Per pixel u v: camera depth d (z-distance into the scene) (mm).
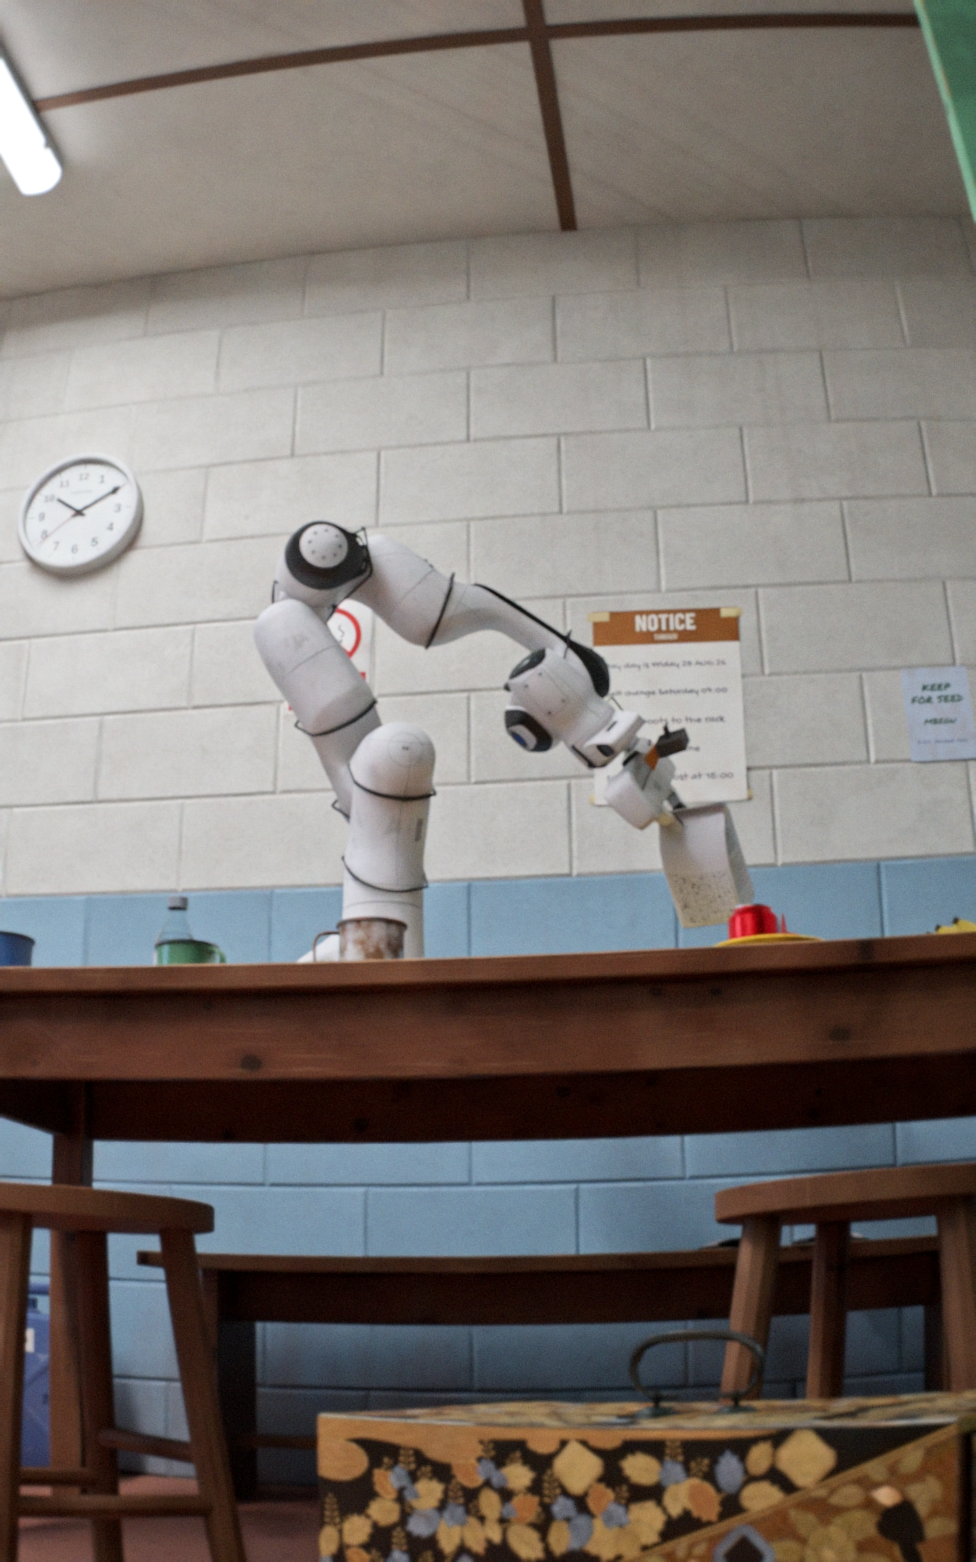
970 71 1277
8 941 2009
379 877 2141
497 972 1766
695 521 3313
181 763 3287
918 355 3383
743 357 3436
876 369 3384
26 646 3440
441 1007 1797
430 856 3145
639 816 2188
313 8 2901
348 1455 978
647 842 3095
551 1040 1767
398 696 3274
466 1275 2619
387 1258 2520
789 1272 2544
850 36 2951
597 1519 859
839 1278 1440
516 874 3109
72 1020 1850
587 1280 2588
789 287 3486
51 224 3532
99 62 3010
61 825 3278
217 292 3701
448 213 3568
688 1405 1054
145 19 2897
